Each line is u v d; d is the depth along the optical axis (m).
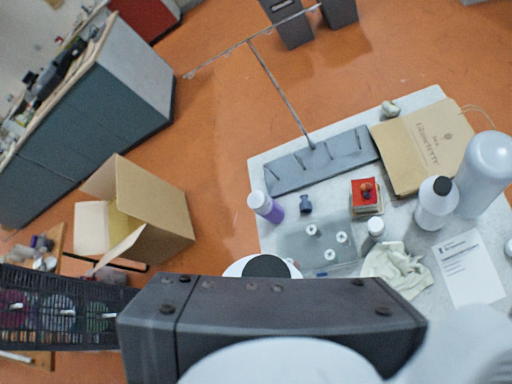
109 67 1.660
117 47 1.792
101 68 1.597
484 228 0.432
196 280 0.121
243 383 0.053
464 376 0.051
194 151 1.987
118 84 1.751
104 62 1.622
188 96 2.322
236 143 1.808
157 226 1.395
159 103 2.128
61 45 3.000
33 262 1.194
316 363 0.058
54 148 2.167
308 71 1.746
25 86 3.621
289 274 0.154
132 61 1.929
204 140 1.978
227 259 1.514
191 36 2.833
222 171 1.775
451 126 0.497
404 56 1.427
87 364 1.770
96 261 1.412
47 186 2.664
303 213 0.639
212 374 0.060
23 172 2.354
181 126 2.193
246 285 0.118
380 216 0.549
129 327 0.082
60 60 1.783
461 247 0.445
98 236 1.477
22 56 3.149
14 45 2.951
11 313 0.475
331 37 1.770
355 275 0.532
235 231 1.557
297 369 0.056
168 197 1.649
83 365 1.789
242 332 0.083
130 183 1.369
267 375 0.055
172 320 0.086
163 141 2.243
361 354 0.085
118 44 1.811
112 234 1.485
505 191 0.939
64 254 1.239
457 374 0.053
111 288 0.777
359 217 0.571
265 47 2.074
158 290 0.107
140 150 2.382
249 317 0.092
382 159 0.581
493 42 1.159
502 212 0.422
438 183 0.358
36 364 0.886
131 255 1.542
